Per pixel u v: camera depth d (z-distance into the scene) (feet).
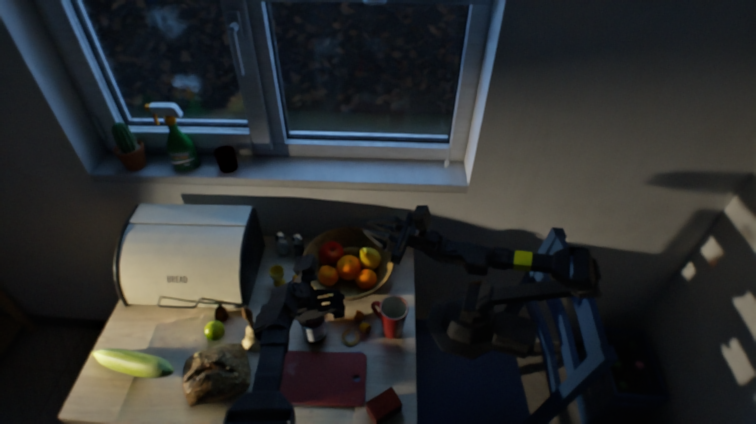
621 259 4.884
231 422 2.072
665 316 5.158
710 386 4.328
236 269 3.936
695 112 3.511
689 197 4.172
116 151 4.319
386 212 4.545
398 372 3.673
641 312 5.621
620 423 5.353
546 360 3.961
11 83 3.646
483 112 3.642
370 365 3.719
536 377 6.108
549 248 4.006
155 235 4.043
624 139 3.746
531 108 3.588
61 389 5.945
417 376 4.605
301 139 4.520
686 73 3.277
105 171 4.412
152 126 4.425
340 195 4.408
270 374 2.238
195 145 4.447
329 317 4.066
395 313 3.925
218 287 3.969
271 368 2.274
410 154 4.479
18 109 3.839
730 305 4.127
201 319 4.044
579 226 4.542
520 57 3.282
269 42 3.737
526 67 3.336
